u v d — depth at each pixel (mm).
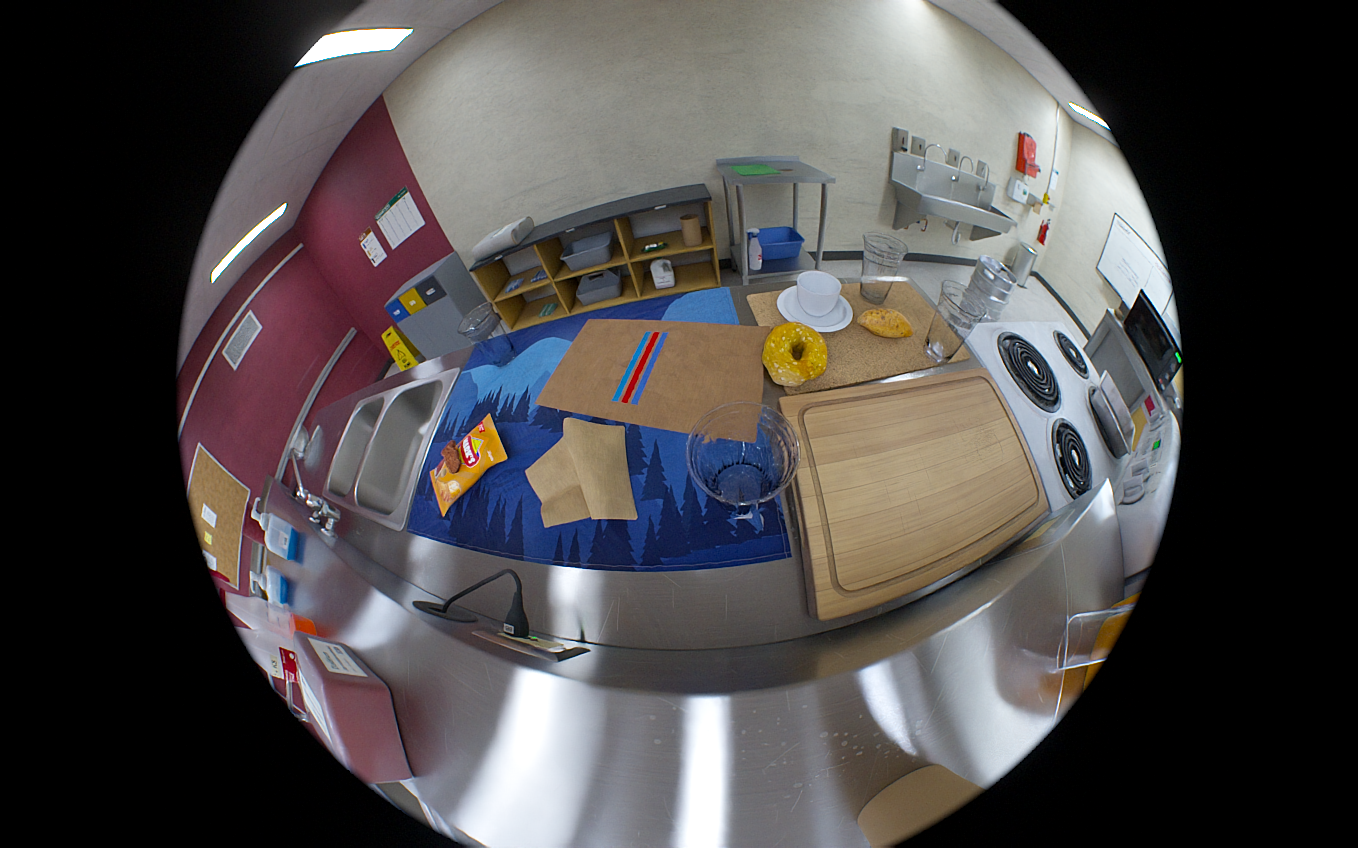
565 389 506
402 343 2262
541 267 2132
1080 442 173
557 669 146
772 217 1951
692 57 969
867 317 436
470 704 101
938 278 1905
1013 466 215
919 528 228
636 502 361
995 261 1204
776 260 1866
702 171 1670
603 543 332
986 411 277
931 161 1242
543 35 681
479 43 558
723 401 431
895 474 273
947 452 267
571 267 1871
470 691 111
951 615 114
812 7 496
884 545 231
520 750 77
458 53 553
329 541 229
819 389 410
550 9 507
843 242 2072
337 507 419
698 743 92
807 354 406
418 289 1733
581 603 286
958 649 81
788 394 417
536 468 405
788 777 57
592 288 2170
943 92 693
